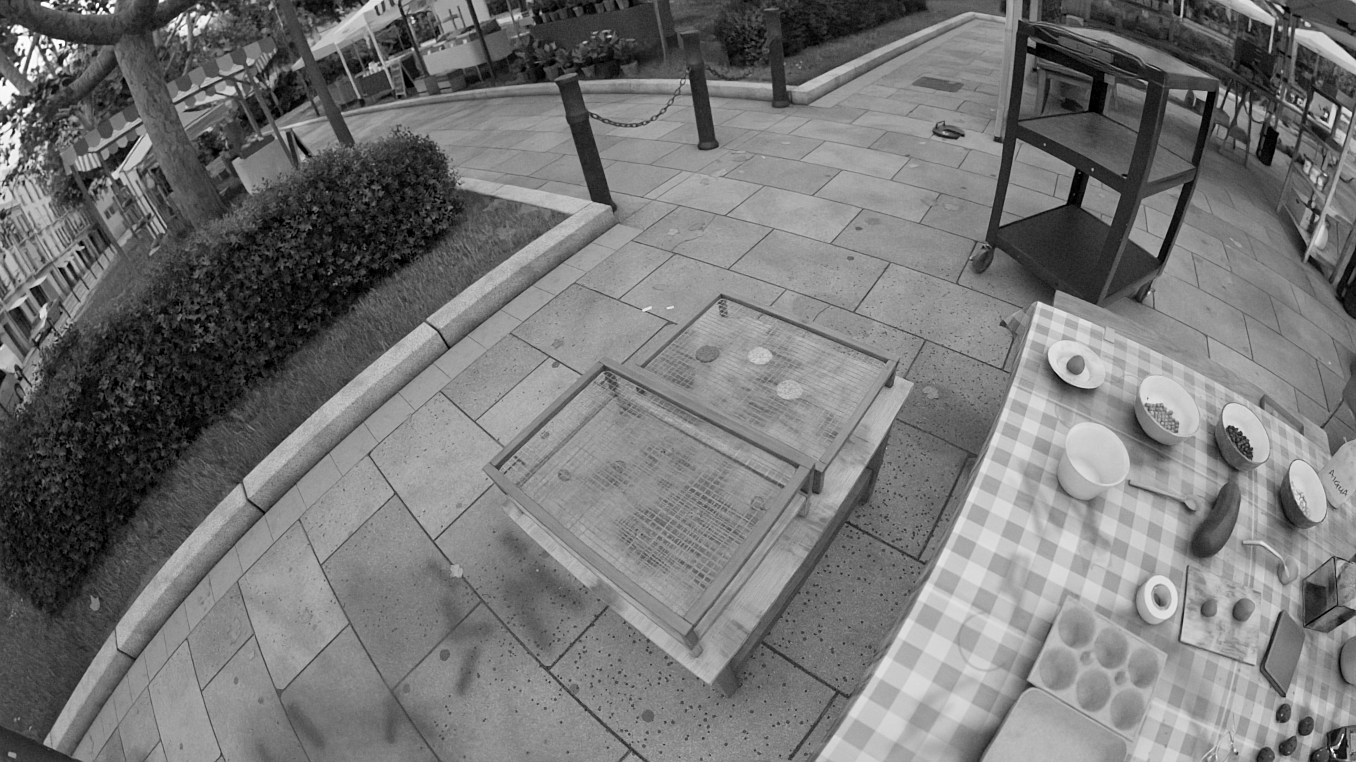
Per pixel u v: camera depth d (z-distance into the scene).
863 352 0.972
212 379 1.828
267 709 1.069
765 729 0.954
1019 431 0.571
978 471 0.552
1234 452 0.402
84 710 0.846
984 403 1.431
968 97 3.428
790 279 2.027
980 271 1.846
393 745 1.005
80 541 1.341
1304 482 0.328
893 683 0.412
